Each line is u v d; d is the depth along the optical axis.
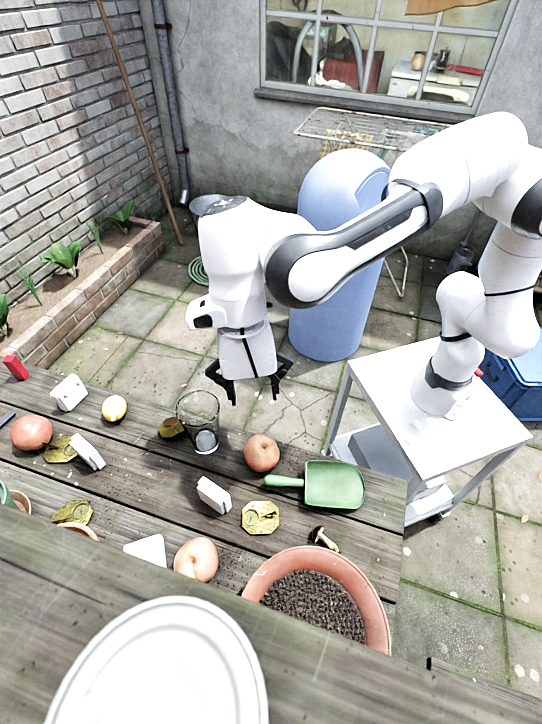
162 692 0.159
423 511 1.360
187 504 0.755
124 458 0.816
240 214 0.478
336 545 0.715
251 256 0.511
